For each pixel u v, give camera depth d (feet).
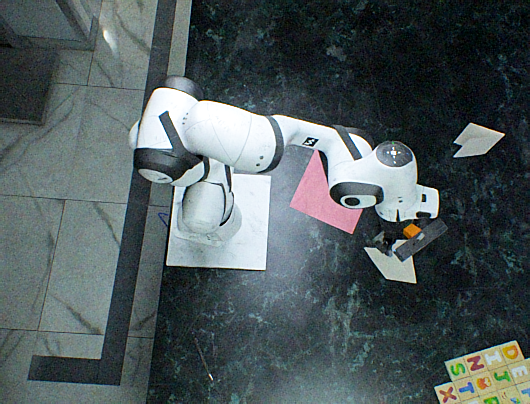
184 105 3.412
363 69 6.142
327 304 5.353
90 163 8.547
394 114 5.972
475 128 5.458
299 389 5.121
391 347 5.231
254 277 5.437
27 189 8.422
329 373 5.162
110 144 8.643
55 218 8.280
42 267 8.057
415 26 6.301
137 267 8.046
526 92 6.037
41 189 8.421
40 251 8.129
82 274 8.021
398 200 3.606
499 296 5.373
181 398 5.104
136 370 7.613
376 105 6.007
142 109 8.826
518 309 5.336
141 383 7.562
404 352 5.217
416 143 5.867
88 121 8.763
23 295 7.937
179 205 5.433
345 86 6.080
